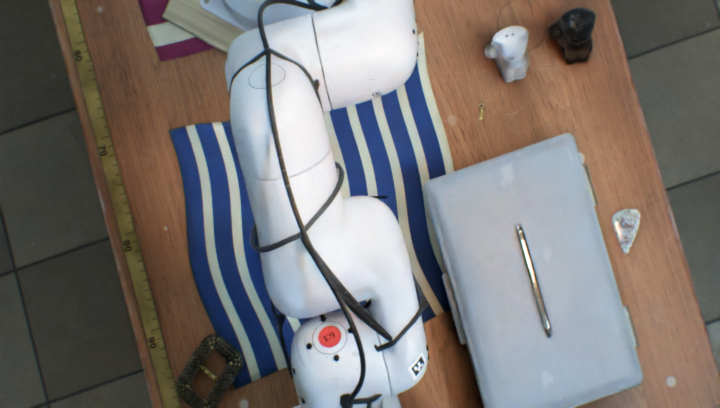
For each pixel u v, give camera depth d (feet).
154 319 6.193
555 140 5.931
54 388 9.096
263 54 4.807
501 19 6.243
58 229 9.177
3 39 9.293
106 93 6.288
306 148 4.722
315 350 4.988
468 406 6.113
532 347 5.852
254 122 4.684
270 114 4.654
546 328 5.831
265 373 6.157
